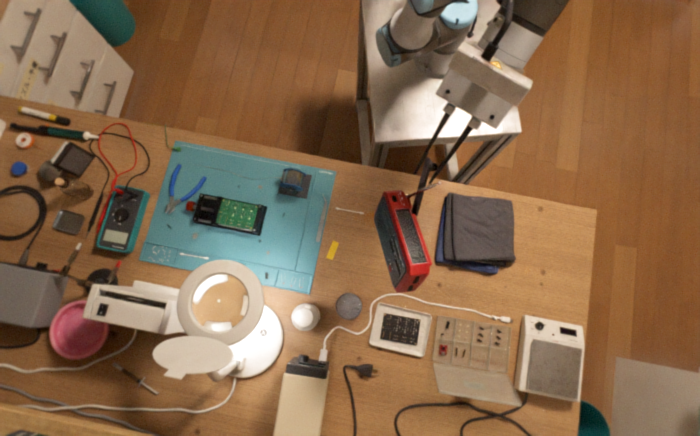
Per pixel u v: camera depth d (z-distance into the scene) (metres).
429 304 0.998
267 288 1.001
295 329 0.983
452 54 1.056
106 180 1.047
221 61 1.930
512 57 0.506
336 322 0.987
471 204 1.018
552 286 1.009
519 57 0.507
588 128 1.884
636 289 1.743
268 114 1.881
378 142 1.095
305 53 1.943
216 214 1.000
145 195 1.016
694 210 1.813
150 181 1.050
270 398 0.952
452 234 1.000
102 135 1.073
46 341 0.972
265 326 0.965
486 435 0.942
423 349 0.972
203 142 1.072
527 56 0.512
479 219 1.009
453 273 1.013
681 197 1.824
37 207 1.034
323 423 0.943
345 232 1.030
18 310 0.912
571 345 0.948
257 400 0.951
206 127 1.866
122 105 1.811
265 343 0.957
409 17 0.828
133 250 1.016
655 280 1.752
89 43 1.546
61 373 0.958
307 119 1.878
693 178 1.842
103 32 1.827
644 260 1.768
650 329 1.712
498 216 1.014
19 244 1.016
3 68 1.225
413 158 1.847
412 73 1.131
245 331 0.715
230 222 0.997
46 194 1.041
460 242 0.993
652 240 1.785
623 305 1.730
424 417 0.948
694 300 1.737
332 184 1.051
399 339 0.976
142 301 0.846
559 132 1.879
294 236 1.024
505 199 1.043
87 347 0.962
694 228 1.798
